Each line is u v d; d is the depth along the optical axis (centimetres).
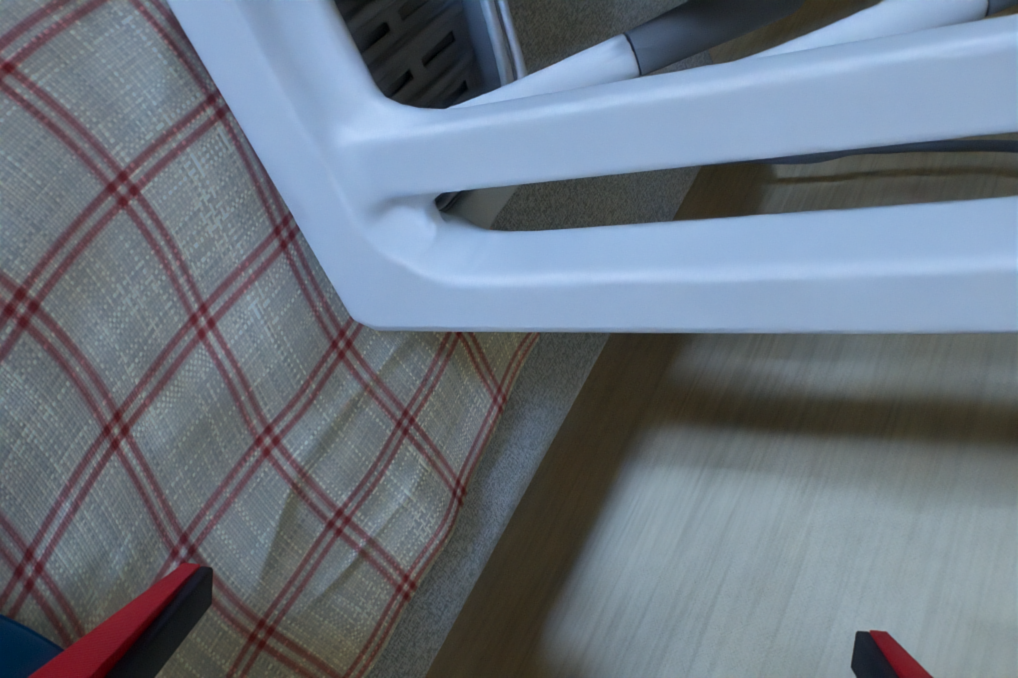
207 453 25.8
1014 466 38.0
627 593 41.7
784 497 41.5
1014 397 40.0
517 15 35.1
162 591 13.4
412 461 31.8
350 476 29.7
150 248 24.3
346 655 29.8
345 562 29.9
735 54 67.9
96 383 23.2
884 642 13.8
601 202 39.9
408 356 31.4
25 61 21.7
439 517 32.6
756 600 38.8
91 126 23.0
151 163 24.2
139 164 24.0
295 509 28.2
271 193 27.1
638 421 48.2
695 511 43.1
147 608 12.8
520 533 46.6
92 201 23.1
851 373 44.5
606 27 39.5
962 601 35.3
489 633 43.4
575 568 43.8
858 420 42.6
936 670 34.0
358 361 29.9
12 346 21.7
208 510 25.9
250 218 26.6
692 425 46.5
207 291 25.7
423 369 31.9
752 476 43.0
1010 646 33.5
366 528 30.5
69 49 22.5
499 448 35.6
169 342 24.8
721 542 41.4
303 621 28.6
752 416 45.3
